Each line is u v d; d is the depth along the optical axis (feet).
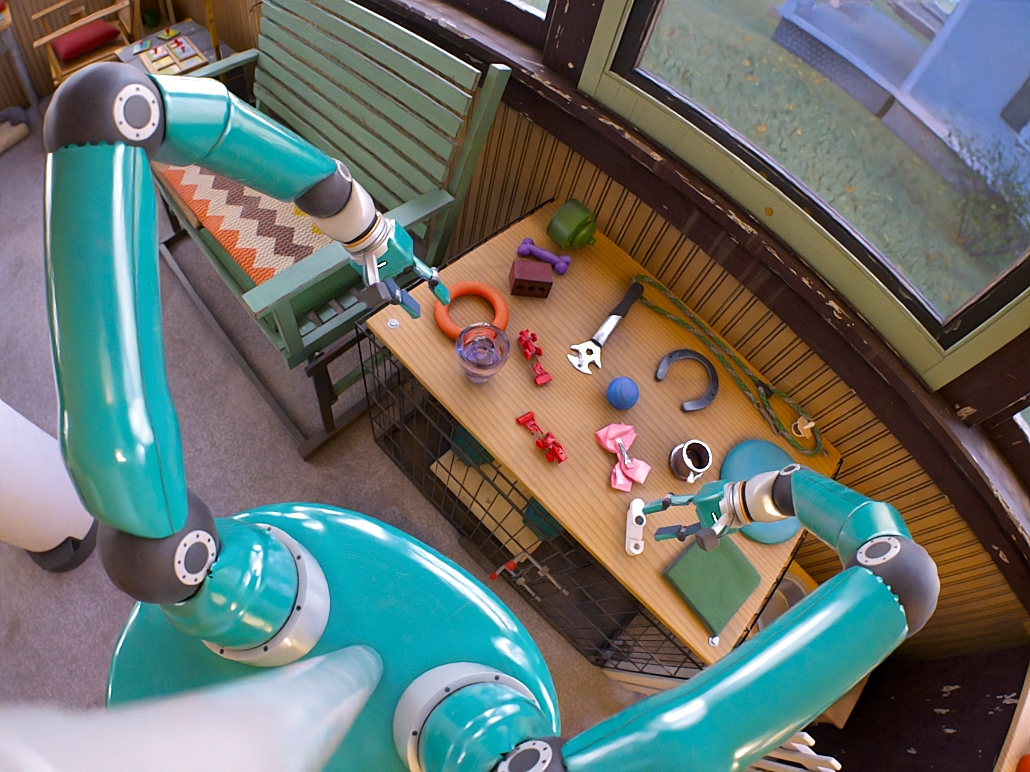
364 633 1.665
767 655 1.033
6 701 2.899
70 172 0.776
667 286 3.771
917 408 2.455
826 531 1.523
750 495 2.089
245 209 3.995
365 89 3.668
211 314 5.110
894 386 2.518
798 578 3.873
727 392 3.196
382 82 3.518
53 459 3.395
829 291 2.623
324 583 1.694
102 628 3.563
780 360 3.336
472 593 1.818
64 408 0.903
